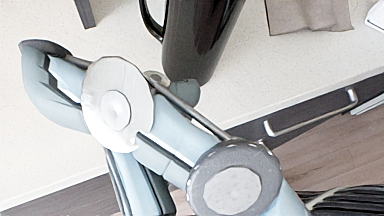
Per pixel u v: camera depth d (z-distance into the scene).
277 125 0.374
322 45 0.223
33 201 0.256
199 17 0.132
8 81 0.194
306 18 0.213
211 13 0.129
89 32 0.201
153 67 0.207
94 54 0.201
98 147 0.202
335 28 0.224
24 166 0.195
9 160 0.194
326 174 1.155
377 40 0.229
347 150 1.167
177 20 0.142
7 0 0.194
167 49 0.173
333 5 0.223
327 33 0.224
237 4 0.128
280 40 0.219
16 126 0.195
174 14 0.140
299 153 1.140
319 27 0.215
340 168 1.163
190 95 0.082
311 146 1.146
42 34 0.197
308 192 0.551
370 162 1.180
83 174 0.205
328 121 1.156
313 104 0.319
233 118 0.215
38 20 0.196
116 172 0.058
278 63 0.219
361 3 0.228
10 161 0.194
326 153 1.155
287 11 0.215
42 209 0.317
